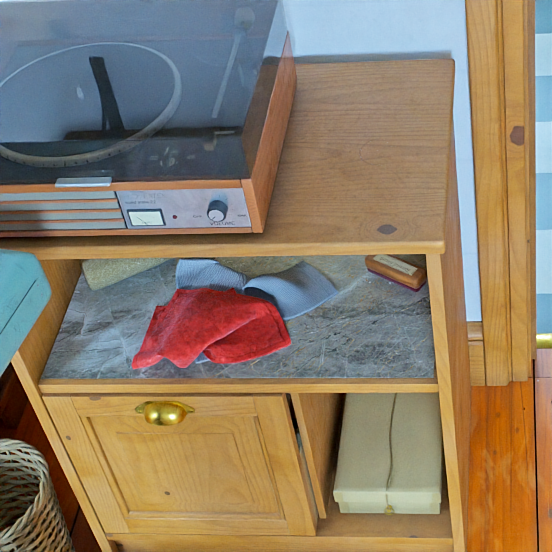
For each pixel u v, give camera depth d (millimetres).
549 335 2333
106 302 1834
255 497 1880
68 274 1843
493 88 1765
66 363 1744
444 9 1700
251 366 1705
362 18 1722
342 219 1477
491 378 2239
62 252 1490
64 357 1754
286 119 1612
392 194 1504
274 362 1707
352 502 1945
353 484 1927
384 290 1796
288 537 1947
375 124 1619
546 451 2128
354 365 1688
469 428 2154
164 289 1844
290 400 1927
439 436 1984
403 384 1655
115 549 2033
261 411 1713
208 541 2005
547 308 2392
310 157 1578
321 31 1743
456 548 1928
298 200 1513
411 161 1551
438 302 1520
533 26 1762
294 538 1948
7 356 1316
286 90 1615
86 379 1718
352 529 1943
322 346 1721
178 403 1713
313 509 1925
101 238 1493
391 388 1663
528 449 2134
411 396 2055
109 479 1871
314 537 1941
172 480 1860
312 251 1455
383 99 1662
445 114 1621
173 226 1461
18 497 2035
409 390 1663
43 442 2253
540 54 3075
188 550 2030
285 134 1621
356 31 1738
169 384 1696
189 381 1696
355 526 1947
